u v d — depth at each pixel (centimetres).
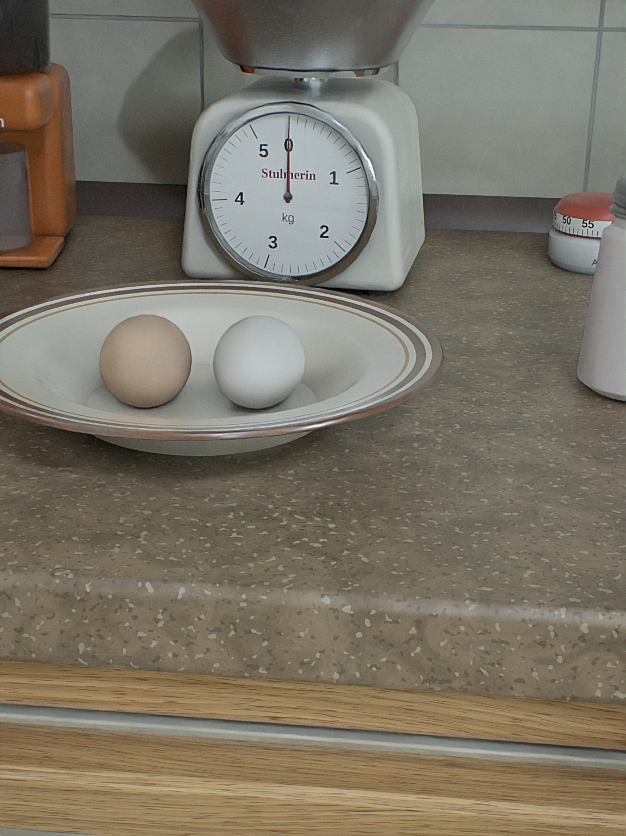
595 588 48.0
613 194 64.2
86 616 48.4
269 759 50.9
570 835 48.5
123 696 51.9
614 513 54.0
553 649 46.8
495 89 98.9
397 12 78.2
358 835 49.5
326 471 57.5
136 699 51.9
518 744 51.5
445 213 101.6
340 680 48.3
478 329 77.3
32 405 54.7
